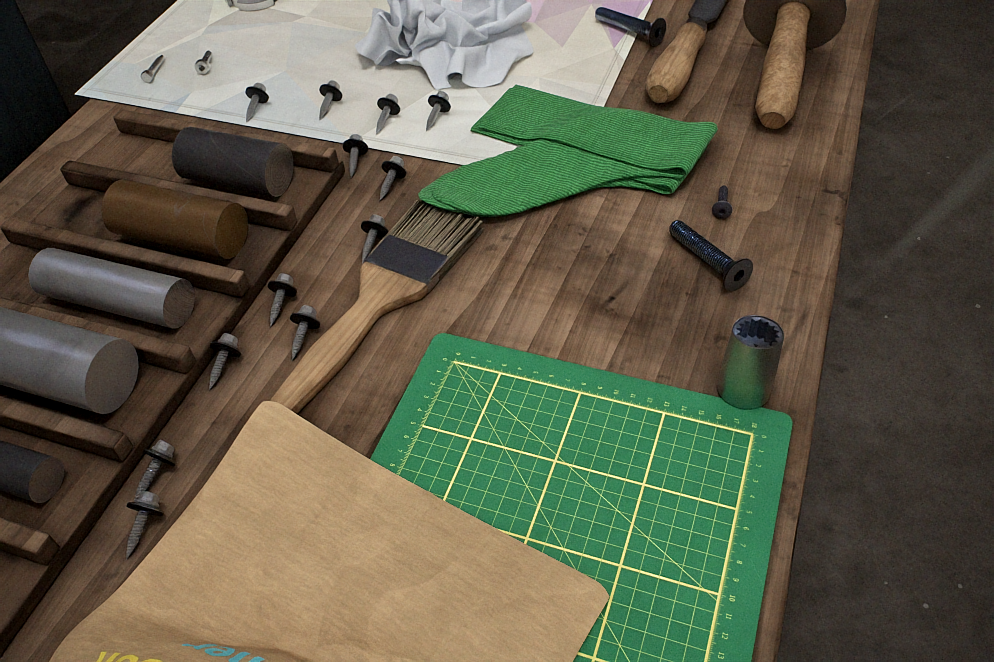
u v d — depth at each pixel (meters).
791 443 0.508
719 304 0.580
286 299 0.604
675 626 0.439
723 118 0.708
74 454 0.515
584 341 0.565
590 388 0.537
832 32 0.737
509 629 0.433
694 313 0.576
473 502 0.491
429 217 0.636
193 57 0.807
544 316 0.581
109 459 0.512
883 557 1.397
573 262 0.612
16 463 0.483
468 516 0.481
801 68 0.693
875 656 1.298
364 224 0.625
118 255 0.603
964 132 2.066
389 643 0.433
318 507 0.484
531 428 0.521
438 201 0.641
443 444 0.517
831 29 0.735
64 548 0.478
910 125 2.094
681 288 0.591
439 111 0.721
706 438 0.510
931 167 1.993
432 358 0.560
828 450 1.529
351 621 0.439
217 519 0.482
